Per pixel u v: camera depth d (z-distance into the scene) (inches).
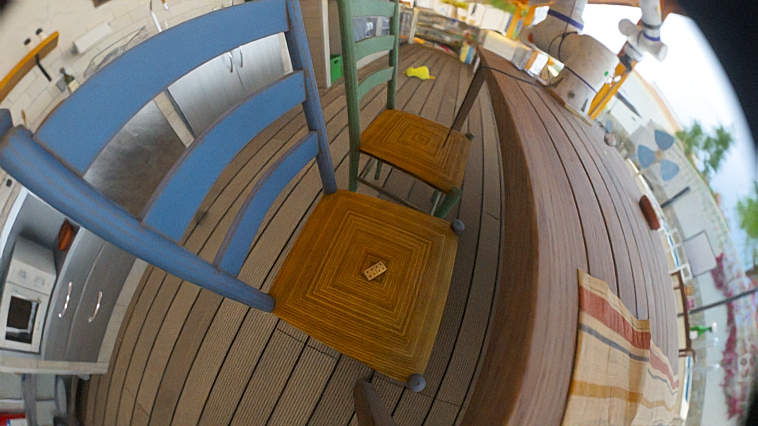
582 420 2.11
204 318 31.75
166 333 30.51
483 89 70.15
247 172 43.12
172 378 27.62
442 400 27.91
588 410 2.17
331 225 17.45
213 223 38.37
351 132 19.54
